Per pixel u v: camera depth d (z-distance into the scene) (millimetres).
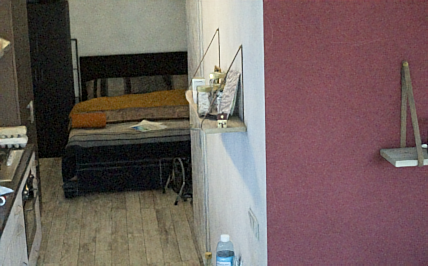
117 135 7435
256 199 3443
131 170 7510
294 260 3279
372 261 3328
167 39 9411
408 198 3287
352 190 3245
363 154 3217
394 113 3196
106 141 7390
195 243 6217
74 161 7464
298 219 3241
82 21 9233
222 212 4693
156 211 7005
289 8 3045
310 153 3185
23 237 4860
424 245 3345
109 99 8523
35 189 5433
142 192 7565
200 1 5136
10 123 5744
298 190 3213
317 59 3104
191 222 6697
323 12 3066
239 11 3604
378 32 3112
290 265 3282
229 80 3799
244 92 3601
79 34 9261
